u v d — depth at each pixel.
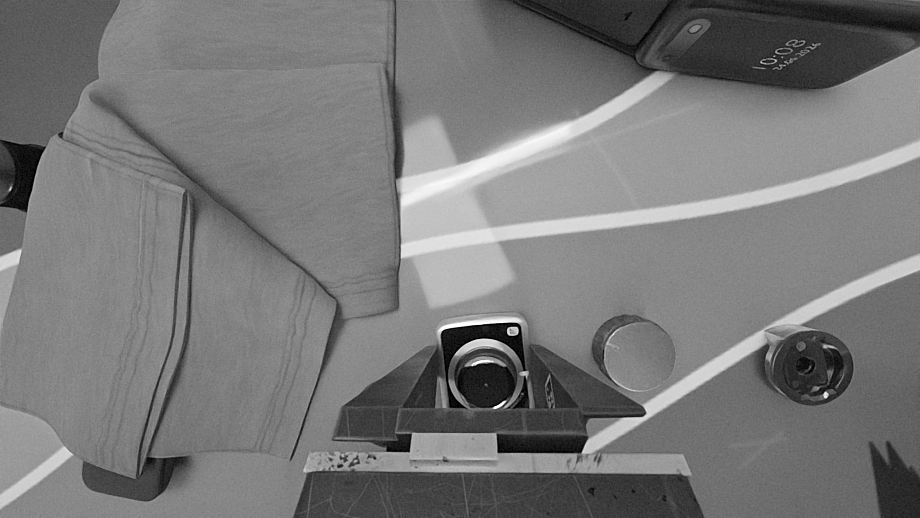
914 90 0.185
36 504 0.232
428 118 0.203
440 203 0.205
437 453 0.088
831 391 0.180
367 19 0.198
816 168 0.190
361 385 0.213
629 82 0.194
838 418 0.196
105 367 0.190
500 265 0.204
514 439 0.094
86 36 0.214
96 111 0.167
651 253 0.198
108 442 0.193
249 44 0.194
